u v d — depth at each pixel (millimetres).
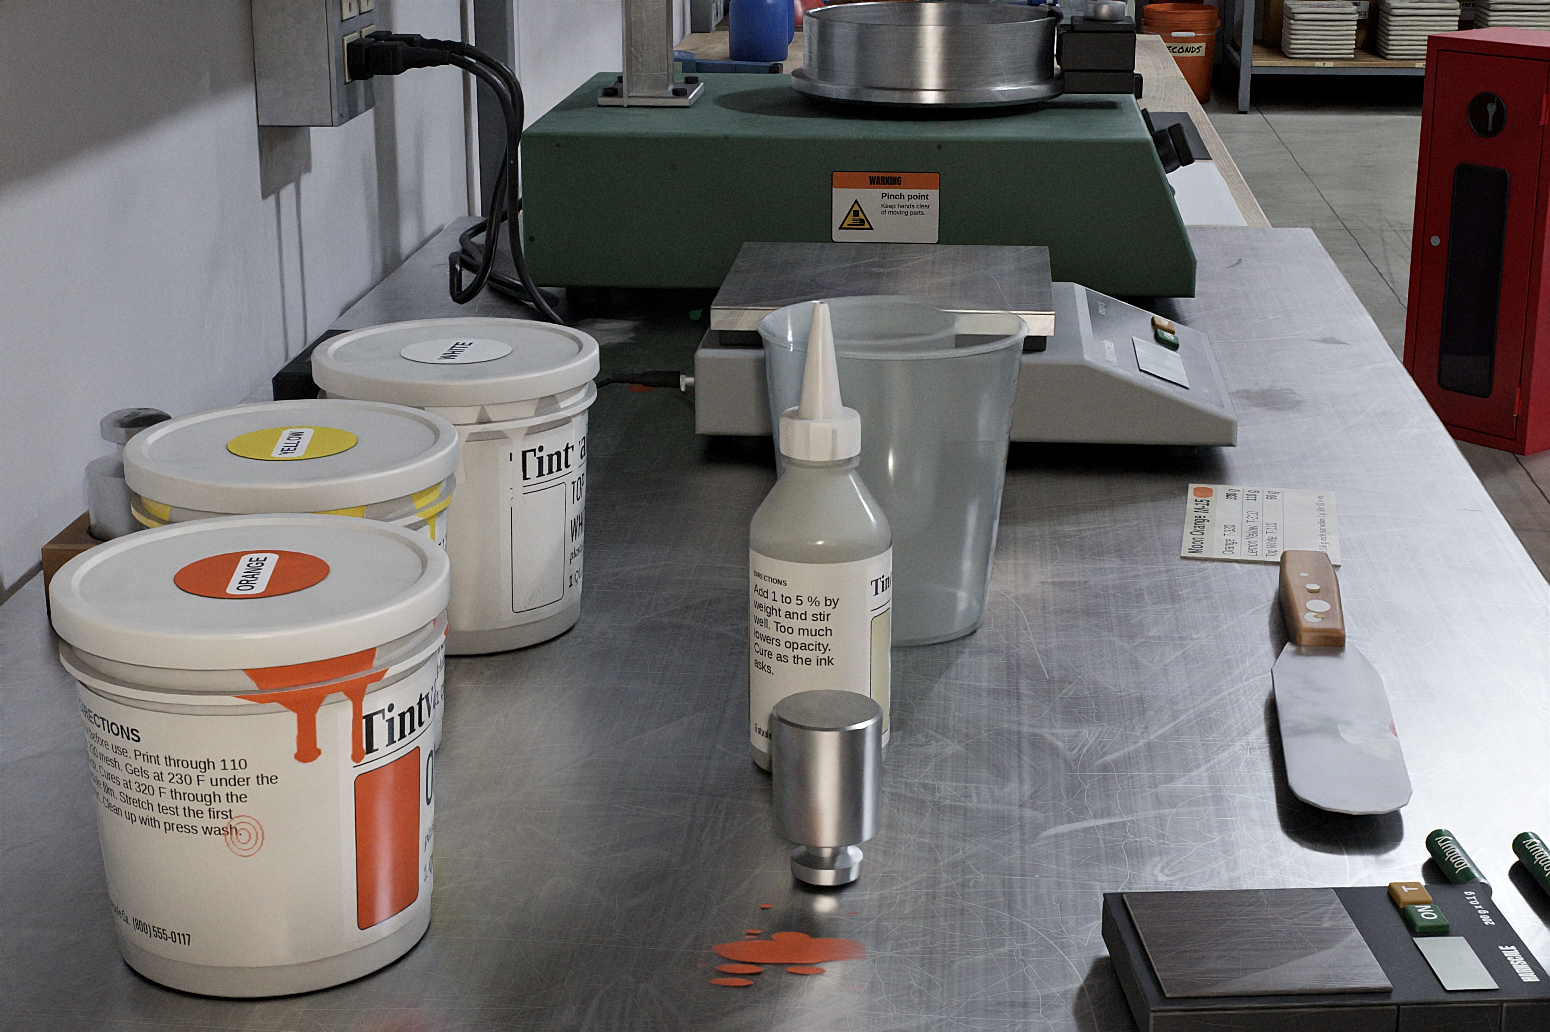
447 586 782
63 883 852
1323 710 982
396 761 772
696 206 1715
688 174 1709
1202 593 1147
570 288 1764
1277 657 1065
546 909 833
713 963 795
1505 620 1110
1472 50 4689
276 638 727
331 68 1542
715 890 847
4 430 1165
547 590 1075
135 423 1113
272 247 1595
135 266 1339
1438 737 978
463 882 853
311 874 761
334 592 767
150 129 1357
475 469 1038
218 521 833
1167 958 753
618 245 1728
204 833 751
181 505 884
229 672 733
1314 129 8968
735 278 1436
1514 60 4622
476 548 1050
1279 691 1002
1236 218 2192
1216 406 1357
